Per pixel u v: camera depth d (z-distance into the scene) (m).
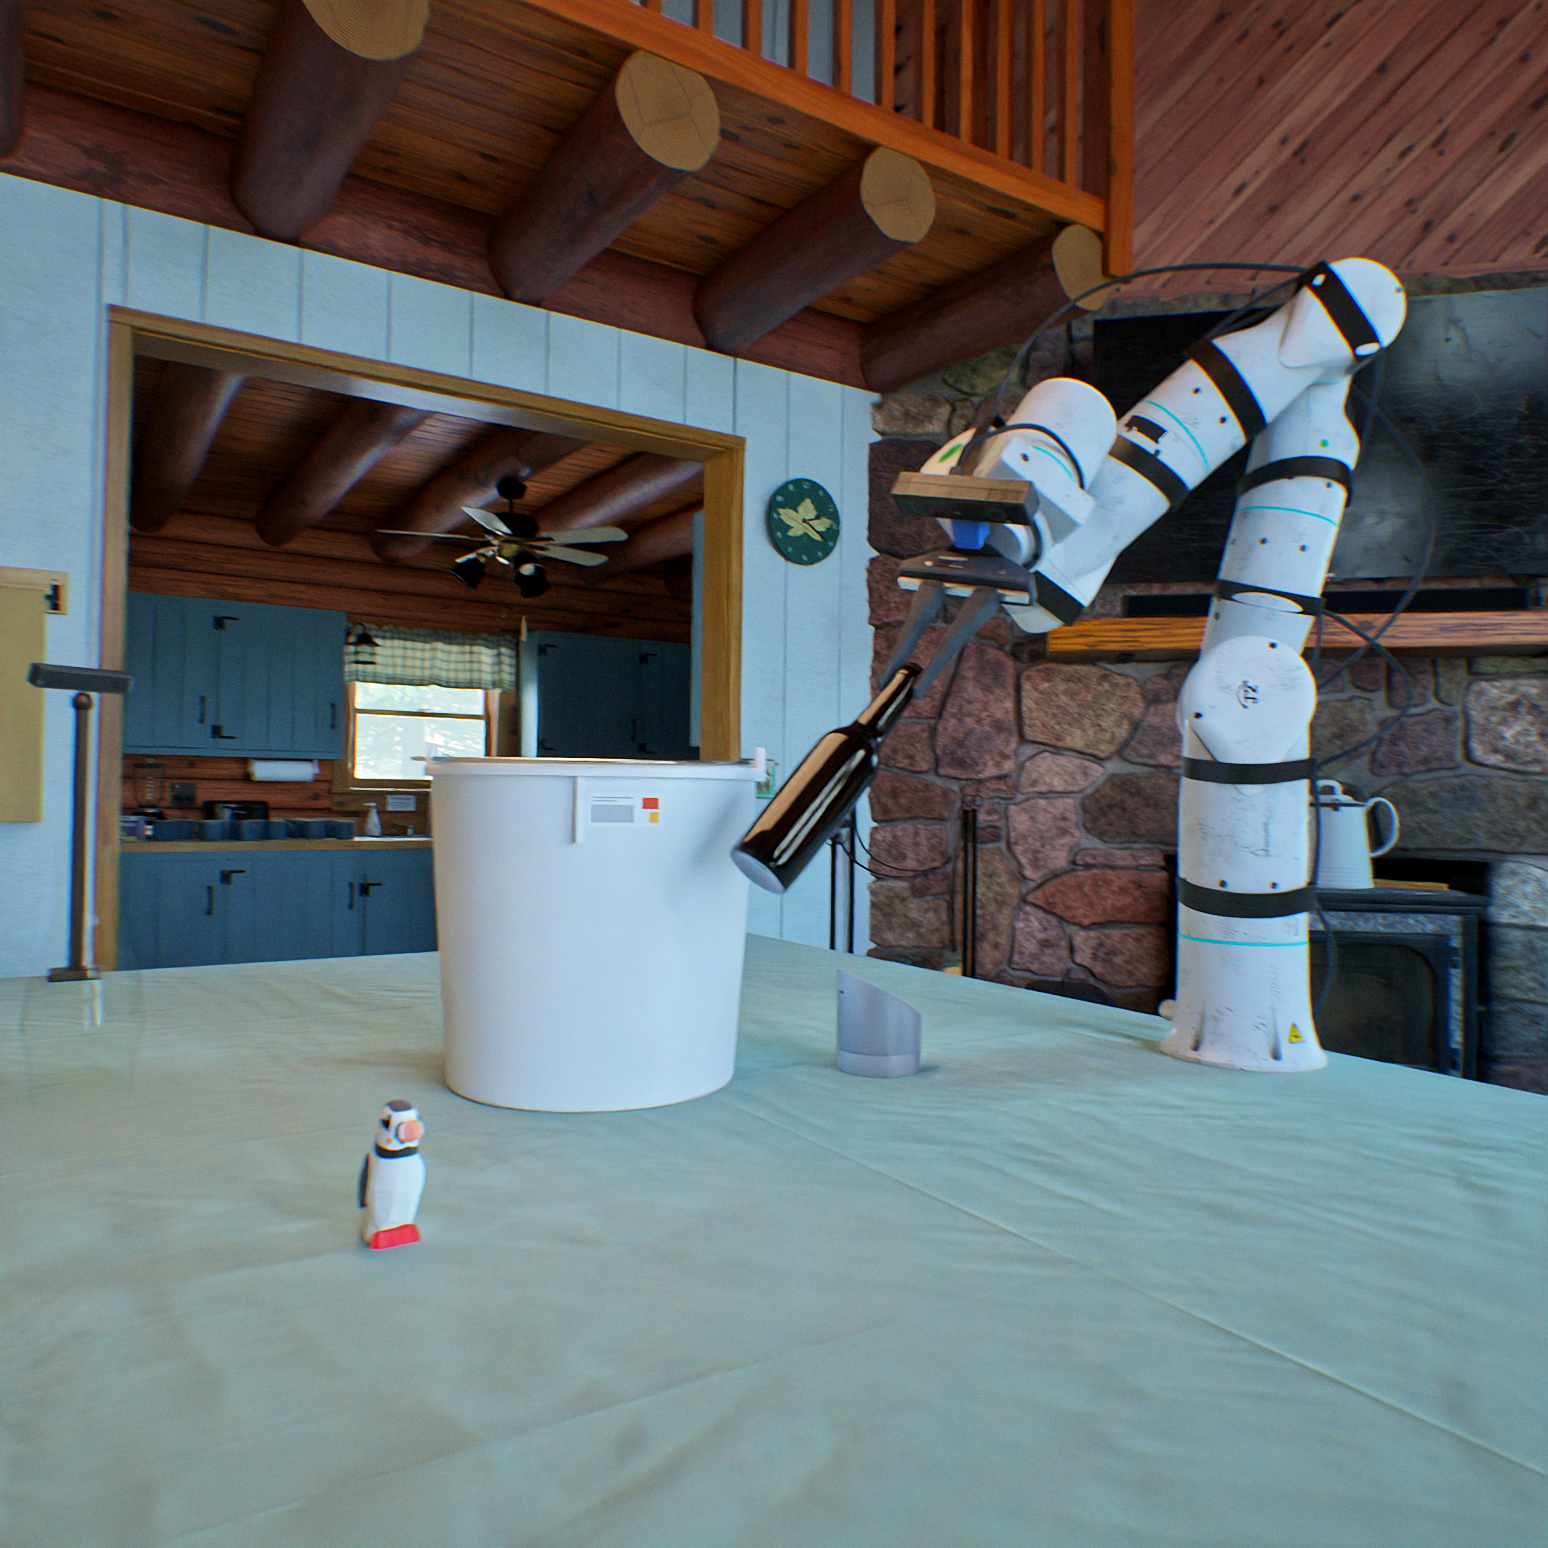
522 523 4.721
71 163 2.470
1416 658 3.296
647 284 3.207
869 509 3.623
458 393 2.916
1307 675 1.121
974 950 3.428
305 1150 0.830
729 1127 0.902
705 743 3.431
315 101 2.163
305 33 2.017
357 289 2.797
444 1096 0.982
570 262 2.798
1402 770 3.290
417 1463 0.445
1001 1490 0.433
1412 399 3.138
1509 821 3.228
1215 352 1.167
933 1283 0.617
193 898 5.318
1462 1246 0.679
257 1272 0.619
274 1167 0.792
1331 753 3.331
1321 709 3.338
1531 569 3.121
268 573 6.098
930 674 0.951
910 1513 0.418
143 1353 0.529
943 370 3.624
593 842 0.926
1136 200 3.526
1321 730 3.337
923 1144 0.865
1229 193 3.468
